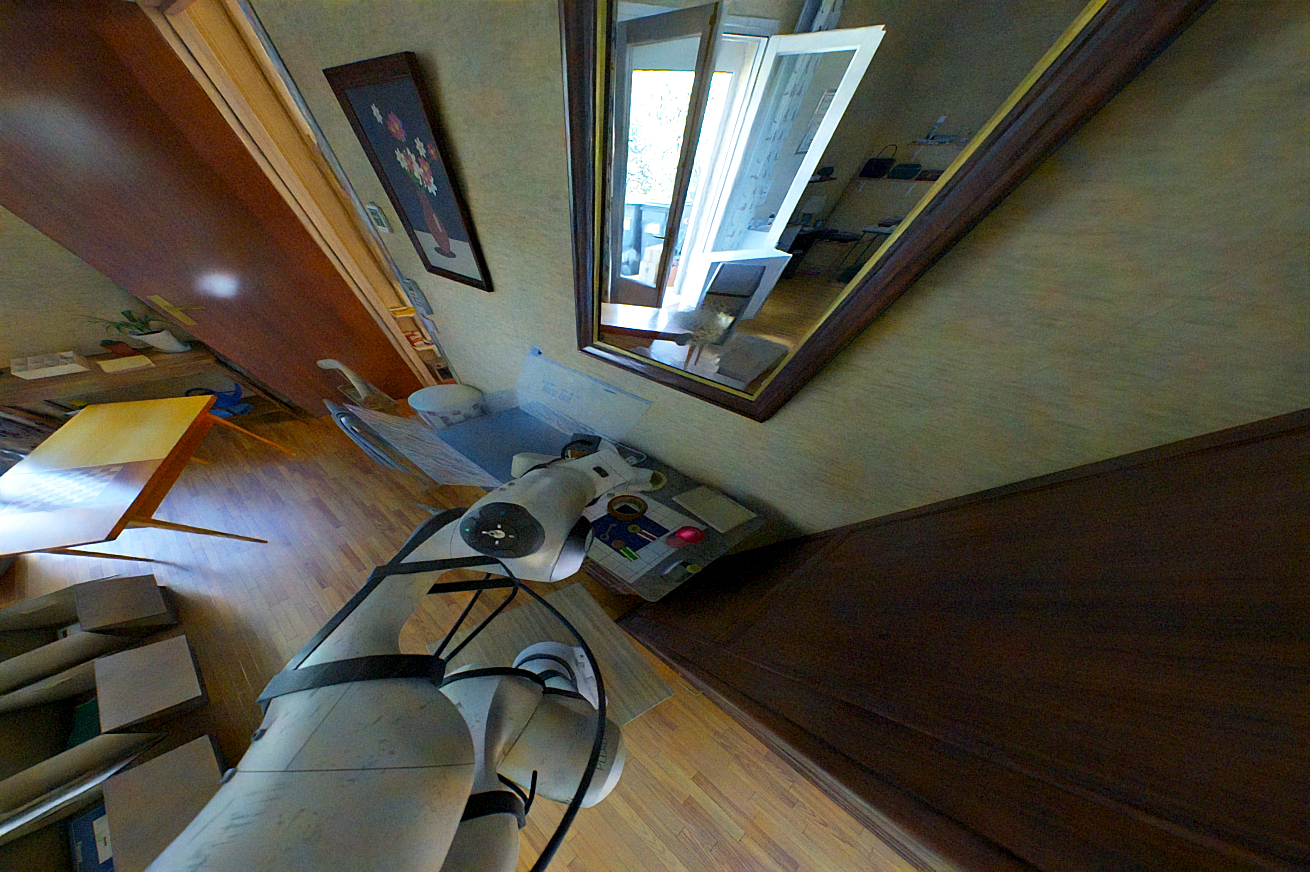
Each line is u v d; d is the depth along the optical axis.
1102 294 0.283
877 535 0.528
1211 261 0.242
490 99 0.488
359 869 0.113
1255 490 0.213
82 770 0.887
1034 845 0.126
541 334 0.900
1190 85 0.204
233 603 1.357
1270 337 0.250
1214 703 0.134
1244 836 0.102
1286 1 0.176
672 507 0.876
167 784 0.835
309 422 2.274
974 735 0.172
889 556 0.432
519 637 0.709
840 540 0.606
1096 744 0.143
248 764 0.141
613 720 0.609
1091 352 0.311
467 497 1.823
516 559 0.248
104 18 0.877
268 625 1.299
